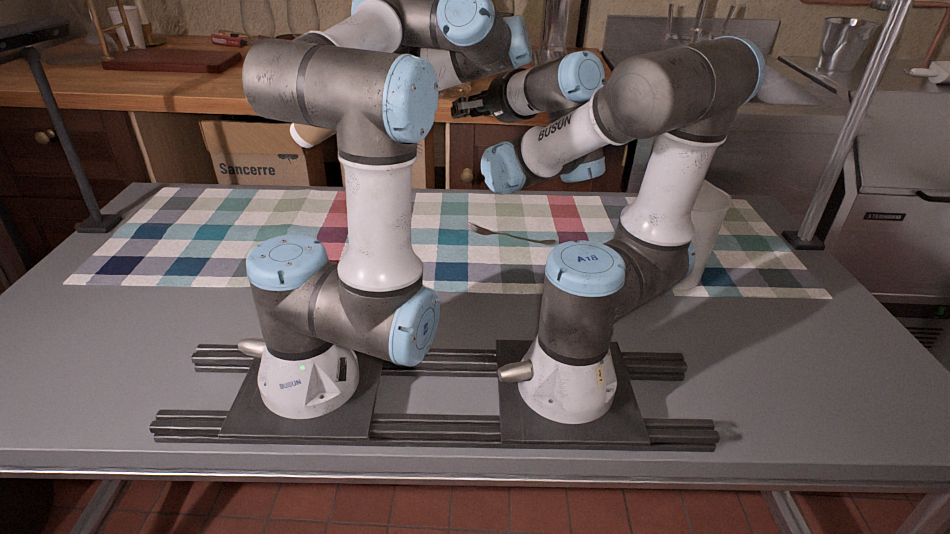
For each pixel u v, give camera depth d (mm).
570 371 662
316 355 664
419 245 1090
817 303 964
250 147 1493
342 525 1356
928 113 1394
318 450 690
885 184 1353
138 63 1417
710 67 510
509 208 1227
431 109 504
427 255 1060
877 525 1384
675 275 691
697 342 873
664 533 1355
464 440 692
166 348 837
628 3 1681
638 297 653
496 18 625
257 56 497
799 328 907
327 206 1217
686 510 1408
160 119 1451
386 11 623
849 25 1498
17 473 727
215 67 1413
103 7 1758
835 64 1569
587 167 733
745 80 543
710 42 541
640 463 693
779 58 1712
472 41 617
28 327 870
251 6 1736
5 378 780
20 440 694
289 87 487
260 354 717
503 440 666
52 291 948
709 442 688
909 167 1362
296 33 1775
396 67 458
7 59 1507
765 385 799
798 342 878
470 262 1041
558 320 634
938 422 748
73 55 1546
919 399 782
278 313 614
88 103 1284
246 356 783
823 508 1420
